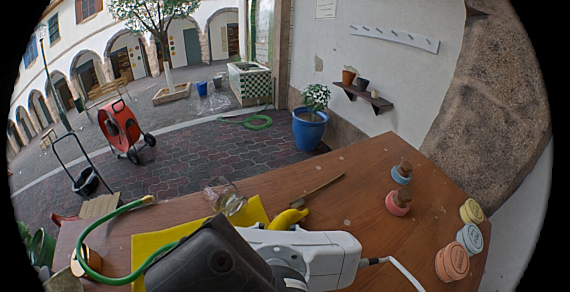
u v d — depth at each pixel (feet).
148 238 0.678
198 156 5.132
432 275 0.483
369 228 0.829
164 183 4.068
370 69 3.310
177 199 0.947
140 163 4.635
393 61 2.647
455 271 0.365
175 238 0.724
